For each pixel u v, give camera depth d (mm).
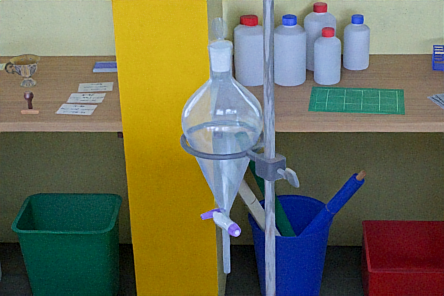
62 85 2853
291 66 2761
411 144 3160
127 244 3412
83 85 2846
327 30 2737
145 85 2523
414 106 2631
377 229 3138
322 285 3139
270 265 1114
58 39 3069
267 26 977
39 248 2899
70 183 3317
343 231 3335
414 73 2857
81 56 3080
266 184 1065
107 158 3261
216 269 2783
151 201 2689
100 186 3315
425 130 2544
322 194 3271
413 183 3228
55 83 2870
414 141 3154
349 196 2786
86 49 3079
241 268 3247
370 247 3172
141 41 2466
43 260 2923
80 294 2985
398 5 2942
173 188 2665
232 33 3020
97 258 2905
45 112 2670
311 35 2847
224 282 3109
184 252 2762
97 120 2608
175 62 2487
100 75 2920
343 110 2611
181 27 2441
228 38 3029
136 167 2641
